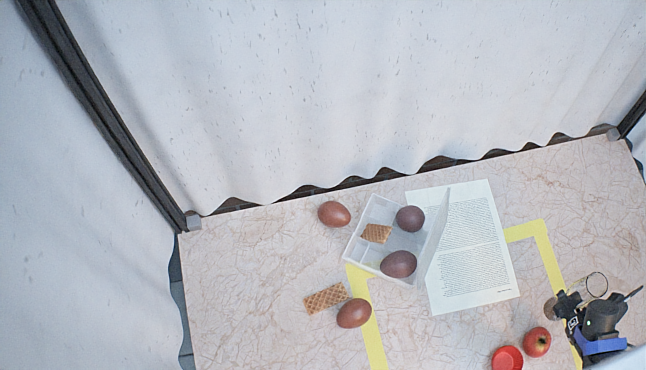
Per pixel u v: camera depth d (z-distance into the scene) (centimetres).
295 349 101.0
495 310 104.0
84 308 57.8
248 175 103.3
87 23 58.4
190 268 109.0
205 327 102.9
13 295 41.1
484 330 102.0
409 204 115.7
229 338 101.9
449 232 112.4
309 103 87.5
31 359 39.4
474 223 113.3
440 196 116.5
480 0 73.0
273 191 111.9
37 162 54.0
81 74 60.1
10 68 47.5
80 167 67.2
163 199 96.0
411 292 106.3
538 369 97.4
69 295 53.9
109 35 60.4
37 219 49.1
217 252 110.7
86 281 58.5
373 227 109.3
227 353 100.4
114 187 79.2
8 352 35.8
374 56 79.6
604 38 85.1
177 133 85.7
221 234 112.7
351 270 108.7
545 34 83.5
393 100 95.0
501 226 112.9
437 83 88.0
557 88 100.6
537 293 105.3
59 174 60.1
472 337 101.4
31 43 51.7
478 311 104.0
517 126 112.5
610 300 80.7
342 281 107.7
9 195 43.6
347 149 106.6
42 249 48.0
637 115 111.8
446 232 112.4
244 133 88.4
